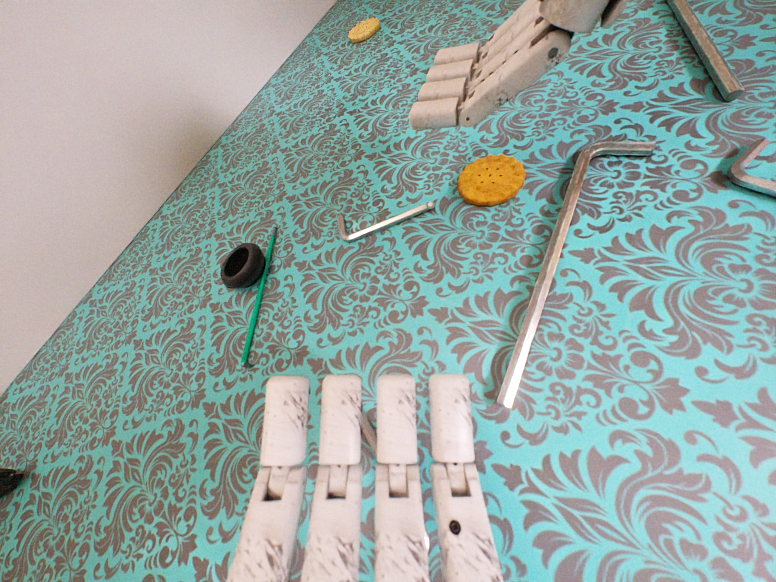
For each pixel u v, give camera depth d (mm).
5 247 310
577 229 192
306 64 464
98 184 355
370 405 187
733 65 206
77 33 306
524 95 264
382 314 214
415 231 237
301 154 349
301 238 282
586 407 149
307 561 76
